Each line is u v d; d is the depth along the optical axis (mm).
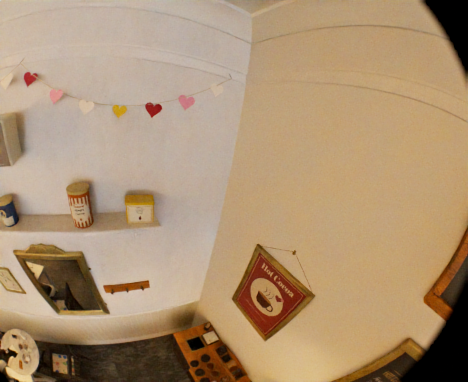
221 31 776
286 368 554
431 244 161
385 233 345
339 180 534
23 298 681
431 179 191
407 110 250
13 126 412
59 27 394
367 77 346
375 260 361
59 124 610
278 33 668
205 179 1118
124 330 1416
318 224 615
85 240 875
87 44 508
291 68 652
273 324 751
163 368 1281
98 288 1040
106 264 1003
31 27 295
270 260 836
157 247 1149
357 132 450
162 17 616
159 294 1373
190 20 679
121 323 1335
